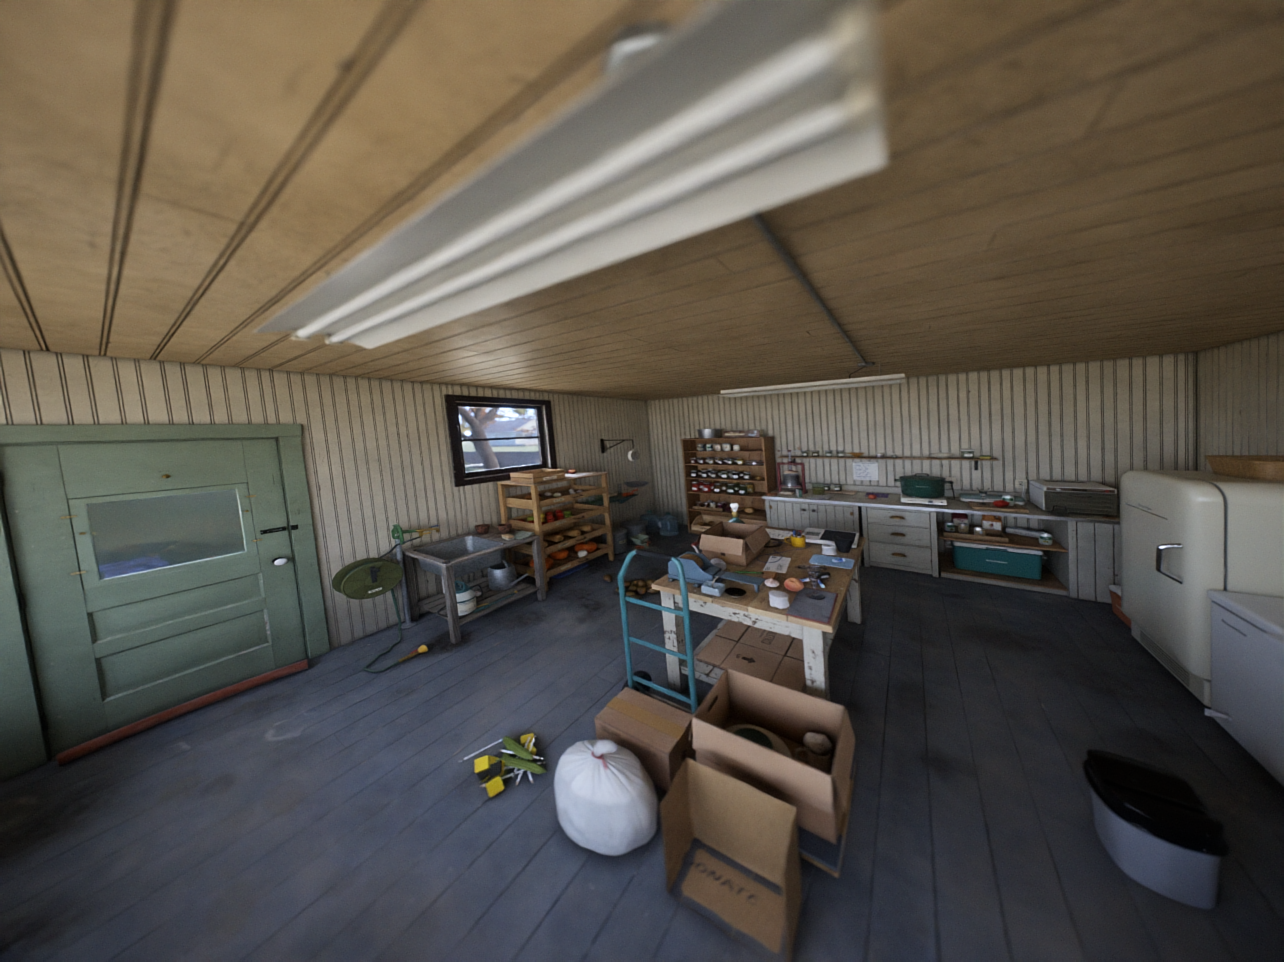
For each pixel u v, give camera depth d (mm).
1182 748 1426
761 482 4366
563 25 383
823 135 348
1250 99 503
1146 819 993
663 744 1343
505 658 2148
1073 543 2606
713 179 403
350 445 2417
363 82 438
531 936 955
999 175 643
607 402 4499
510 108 479
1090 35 411
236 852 1175
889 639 2207
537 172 403
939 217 769
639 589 2927
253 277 939
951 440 3387
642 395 4452
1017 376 3110
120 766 1507
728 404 4519
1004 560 2919
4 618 1471
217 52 399
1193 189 702
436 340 1611
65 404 1607
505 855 1141
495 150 548
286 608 2146
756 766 1151
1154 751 1417
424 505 2770
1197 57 441
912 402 3518
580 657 2133
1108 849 1090
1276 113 528
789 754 1323
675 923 971
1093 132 553
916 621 2395
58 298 1029
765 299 1230
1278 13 396
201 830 1246
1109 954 888
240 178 589
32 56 395
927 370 3102
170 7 359
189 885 1091
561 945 936
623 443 4724
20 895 1081
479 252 589
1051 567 2962
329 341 1007
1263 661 1297
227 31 379
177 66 412
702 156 398
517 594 2746
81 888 1093
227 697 1897
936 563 3049
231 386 2001
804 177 413
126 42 385
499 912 1005
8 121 472
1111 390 2834
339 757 1515
